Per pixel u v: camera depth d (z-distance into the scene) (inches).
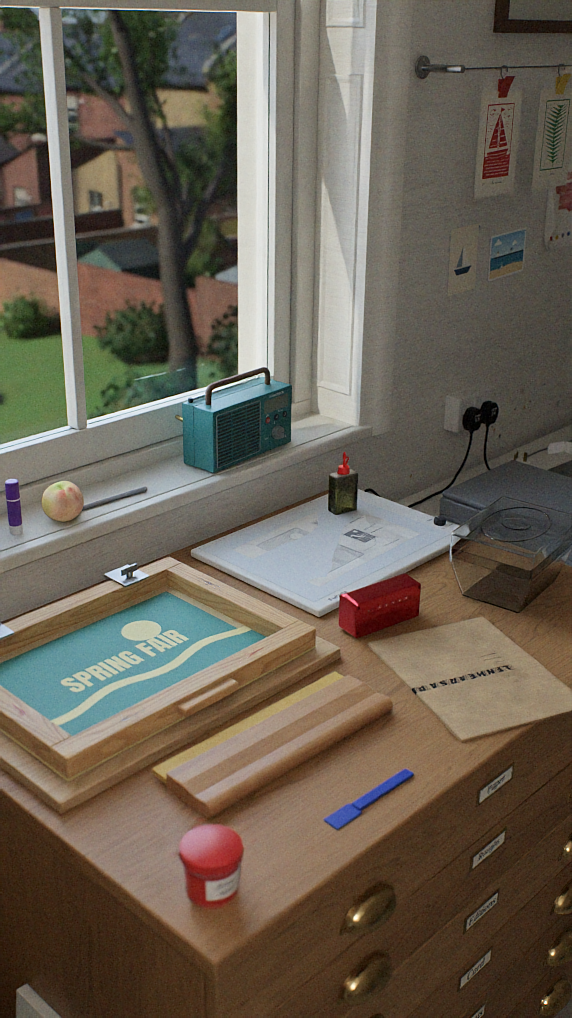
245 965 47.47
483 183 90.13
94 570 76.25
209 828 48.72
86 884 52.08
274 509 88.38
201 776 54.54
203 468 82.49
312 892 48.86
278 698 62.68
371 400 92.38
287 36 82.17
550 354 113.15
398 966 58.33
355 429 91.66
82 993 55.93
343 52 82.79
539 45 96.23
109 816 53.19
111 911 51.04
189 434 82.36
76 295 75.35
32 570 72.30
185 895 48.44
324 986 53.09
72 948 55.24
